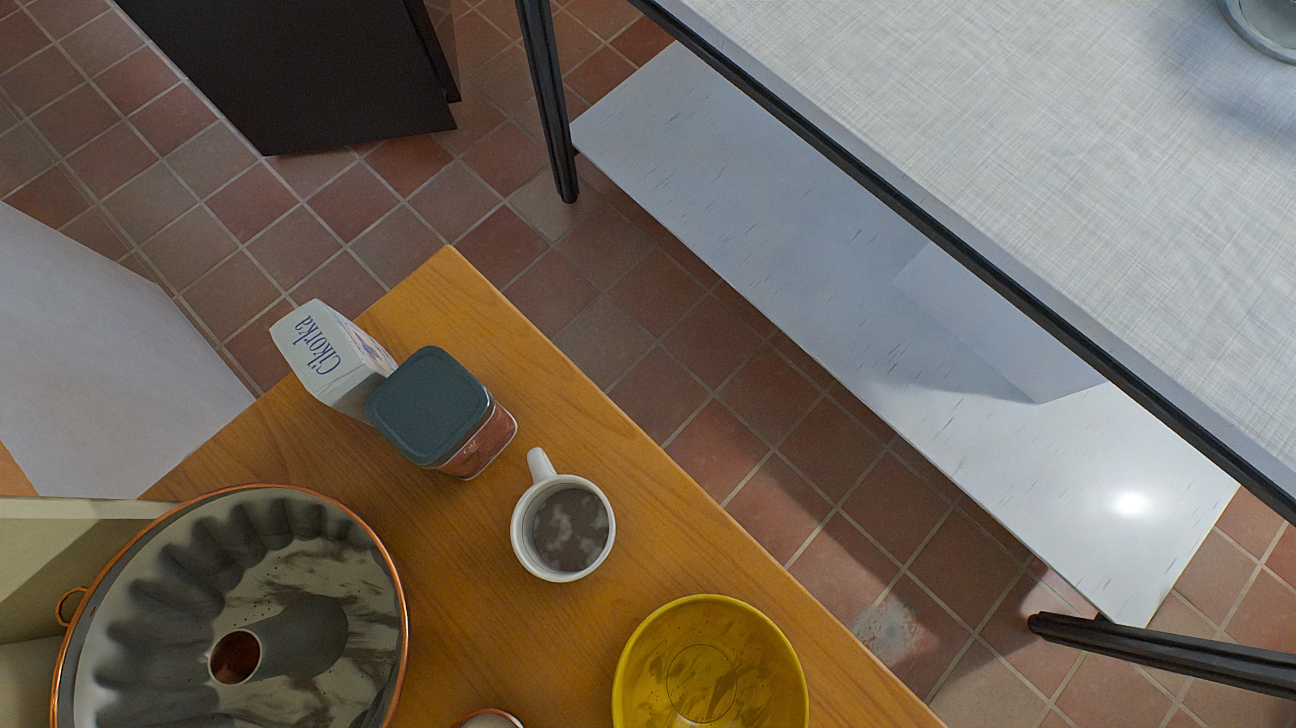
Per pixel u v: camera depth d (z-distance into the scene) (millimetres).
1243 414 567
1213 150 660
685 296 1551
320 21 1281
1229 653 883
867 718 501
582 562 531
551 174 1660
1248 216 634
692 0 717
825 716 501
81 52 1770
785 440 1438
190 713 475
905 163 649
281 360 1485
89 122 1695
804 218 1360
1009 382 1245
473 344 599
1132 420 1223
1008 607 1328
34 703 447
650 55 1793
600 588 530
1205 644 921
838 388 1480
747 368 1493
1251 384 576
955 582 1343
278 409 576
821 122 686
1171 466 1195
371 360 479
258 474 557
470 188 1643
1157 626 1320
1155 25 714
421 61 1428
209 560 491
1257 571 1360
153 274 1552
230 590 520
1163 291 606
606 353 1500
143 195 1624
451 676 507
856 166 714
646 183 1383
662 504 553
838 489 1404
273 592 524
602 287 1556
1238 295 605
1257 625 1323
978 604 1330
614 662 512
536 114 1722
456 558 536
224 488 450
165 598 478
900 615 1320
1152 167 652
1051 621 1266
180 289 1540
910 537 1372
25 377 779
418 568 533
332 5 1252
